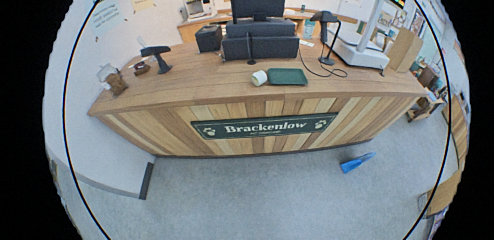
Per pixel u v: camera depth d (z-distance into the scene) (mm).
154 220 764
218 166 1141
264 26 520
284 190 992
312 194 952
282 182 1037
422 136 1129
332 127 795
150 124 630
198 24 1636
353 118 716
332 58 640
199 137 788
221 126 656
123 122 595
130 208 776
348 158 1128
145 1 845
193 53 721
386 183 886
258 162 1163
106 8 403
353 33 696
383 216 682
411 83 532
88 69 418
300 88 467
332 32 660
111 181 563
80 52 302
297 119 645
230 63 604
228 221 838
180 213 848
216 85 492
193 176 1073
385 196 804
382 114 713
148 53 463
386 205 742
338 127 803
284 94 457
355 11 1808
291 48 583
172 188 985
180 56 712
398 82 522
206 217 849
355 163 919
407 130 1249
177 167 1121
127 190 700
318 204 892
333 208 852
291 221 826
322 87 471
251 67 572
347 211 812
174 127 670
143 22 921
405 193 739
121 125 622
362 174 1002
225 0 1743
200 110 557
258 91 461
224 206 916
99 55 500
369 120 767
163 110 535
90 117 466
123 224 633
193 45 821
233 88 476
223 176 1081
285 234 763
